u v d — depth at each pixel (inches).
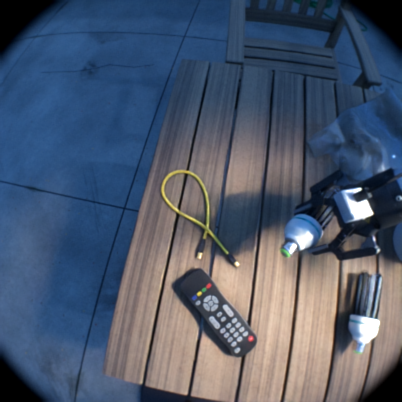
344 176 12.84
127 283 19.19
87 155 55.10
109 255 47.93
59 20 73.87
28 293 45.59
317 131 23.21
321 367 16.82
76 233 49.40
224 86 25.13
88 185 52.72
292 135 23.09
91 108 59.40
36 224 50.18
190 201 21.23
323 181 13.61
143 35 67.81
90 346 42.51
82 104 59.96
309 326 17.84
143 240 20.25
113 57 65.12
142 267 19.56
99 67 64.01
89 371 41.02
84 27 70.87
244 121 23.68
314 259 19.44
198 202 21.18
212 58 63.74
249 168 22.09
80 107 59.67
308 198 21.08
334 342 17.57
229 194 21.35
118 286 46.00
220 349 17.54
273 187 21.47
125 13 72.21
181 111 24.21
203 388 16.65
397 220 10.20
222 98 24.62
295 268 19.27
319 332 17.67
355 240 19.82
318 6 36.79
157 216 20.87
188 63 26.32
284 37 66.48
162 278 19.37
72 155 55.23
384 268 18.98
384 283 18.59
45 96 61.56
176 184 21.75
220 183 21.69
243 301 18.60
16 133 58.05
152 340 18.69
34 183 53.27
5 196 52.47
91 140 56.35
